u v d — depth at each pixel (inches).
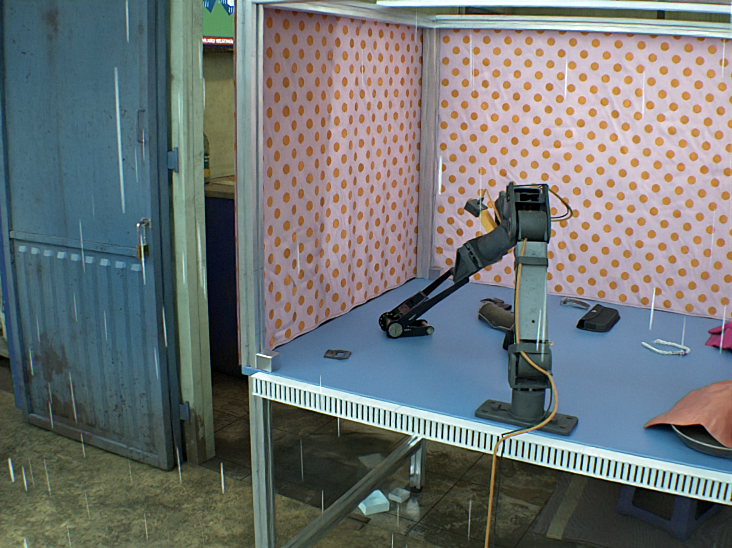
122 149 100.45
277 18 66.76
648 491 104.19
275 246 71.60
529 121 89.55
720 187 80.55
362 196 84.75
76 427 117.23
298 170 73.15
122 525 95.36
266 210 69.24
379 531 96.35
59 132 104.90
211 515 98.90
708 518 95.67
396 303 88.21
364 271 87.21
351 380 66.09
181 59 97.70
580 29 82.60
